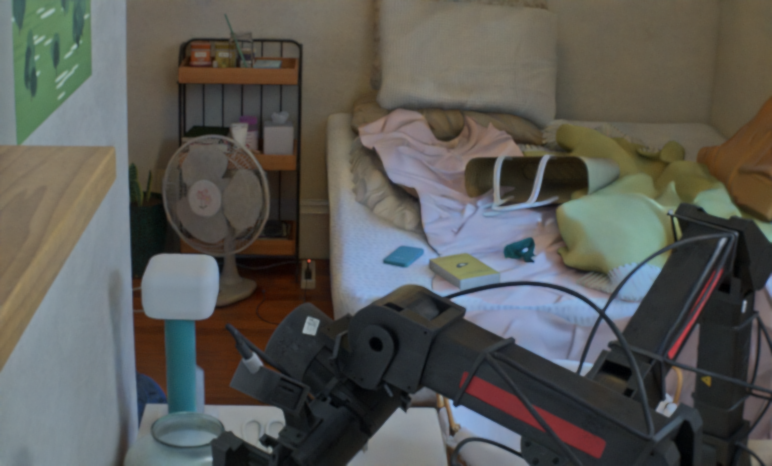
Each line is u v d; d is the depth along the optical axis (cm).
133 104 463.4
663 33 466.2
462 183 371.4
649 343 115.8
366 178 358.5
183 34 456.2
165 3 452.1
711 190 336.4
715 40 468.2
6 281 43.1
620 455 83.5
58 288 126.3
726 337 130.0
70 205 52.8
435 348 89.4
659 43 467.4
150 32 455.2
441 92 422.0
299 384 89.4
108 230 158.7
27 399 111.5
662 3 462.5
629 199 320.8
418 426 173.0
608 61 468.6
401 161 360.4
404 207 334.5
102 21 149.2
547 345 270.9
